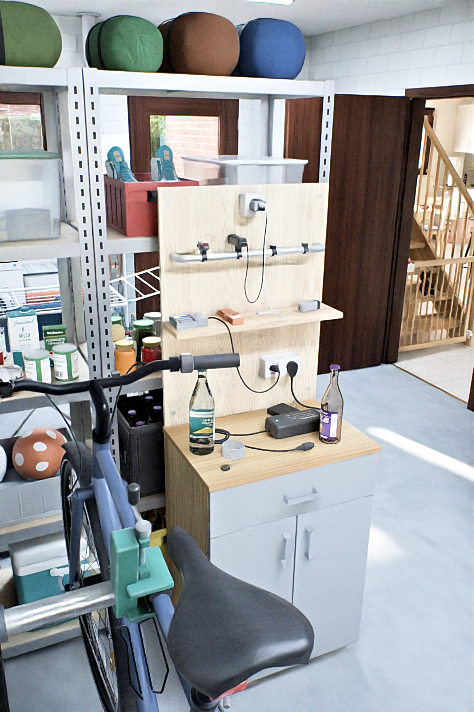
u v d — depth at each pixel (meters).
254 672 0.611
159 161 2.024
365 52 4.709
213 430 1.866
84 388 1.225
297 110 3.999
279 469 1.805
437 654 2.243
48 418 4.002
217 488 1.728
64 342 2.089
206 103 5.133
